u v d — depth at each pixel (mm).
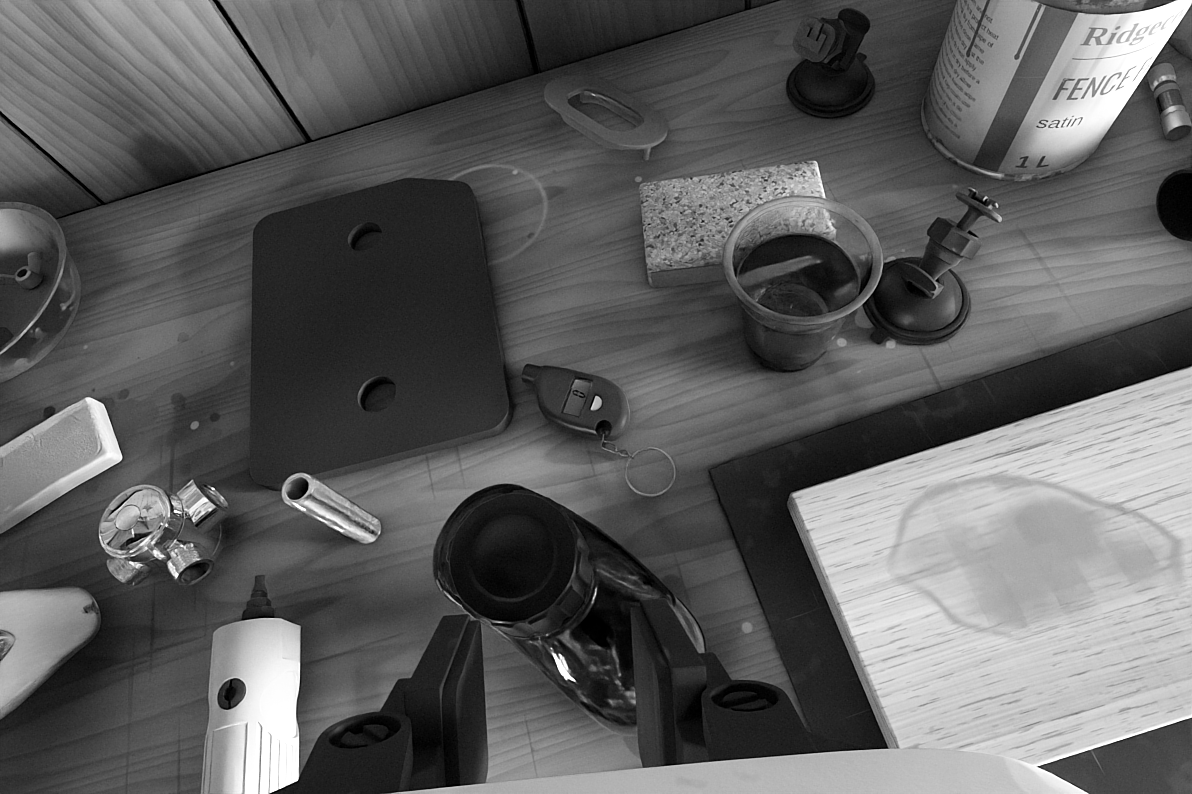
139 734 367
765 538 363
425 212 478
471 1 481
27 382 476
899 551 333
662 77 519
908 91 482
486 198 492
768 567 356
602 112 512
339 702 360
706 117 497
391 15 475
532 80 536
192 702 370
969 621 316
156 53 457
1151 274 401
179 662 380
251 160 540
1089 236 416
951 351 397
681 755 100
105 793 356
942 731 300
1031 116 396
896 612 322
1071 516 329
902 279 399
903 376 395
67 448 433
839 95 474
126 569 372
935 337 397
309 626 379
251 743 315
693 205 429
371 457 404
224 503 400
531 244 469
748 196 426
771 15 531
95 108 478
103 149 505
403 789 84
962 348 397
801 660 336
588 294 446
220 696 325
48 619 376
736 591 357
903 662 313
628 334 430
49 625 374
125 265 511
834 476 372
